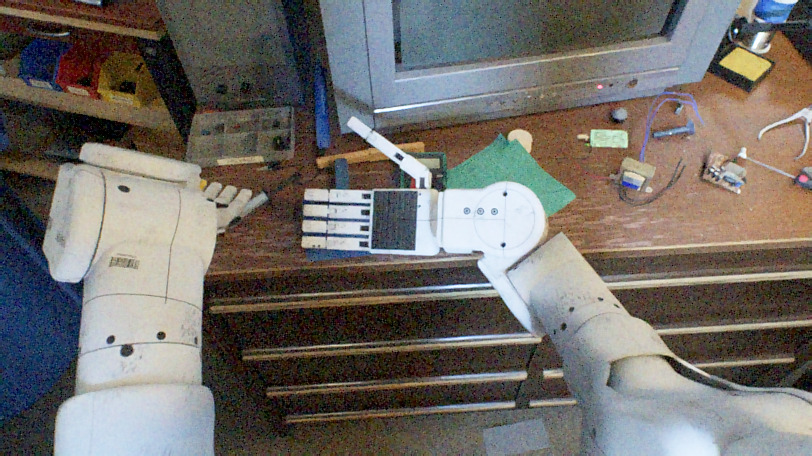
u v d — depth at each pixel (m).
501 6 0.758
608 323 0.478
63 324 1.453
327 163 0.853
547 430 1.402
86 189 0.362
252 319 0.919
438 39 0.784
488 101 0.875
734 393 0.412
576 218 0.809
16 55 1.432
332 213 0.690
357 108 0.838
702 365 1.178
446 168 0.839
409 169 0.671
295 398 1.232
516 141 0.866
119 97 1.387
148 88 1.409
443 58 0.814
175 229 0.395
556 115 0.941
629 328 0.474
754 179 0.853
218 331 0.916
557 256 0.582
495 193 0.587
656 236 0.789
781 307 1.017
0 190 1.297
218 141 0.898
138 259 0.373
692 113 0.943
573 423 1.412
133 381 0.338
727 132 0.915
